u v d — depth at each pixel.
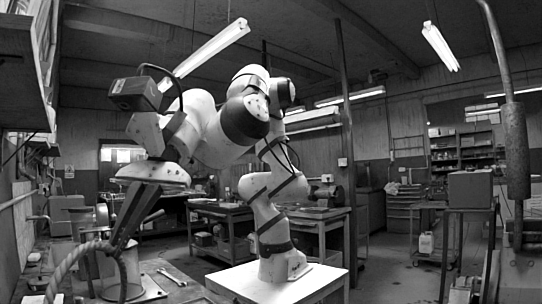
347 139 2.714
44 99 0.494
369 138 5.668
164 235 5.313
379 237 4.529
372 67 4.194
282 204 3.191
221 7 2.822
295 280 0.871
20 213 0.904
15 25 0.207
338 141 2.793
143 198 0.364
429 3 2.678
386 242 4.164
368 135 5.687
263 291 0.799
